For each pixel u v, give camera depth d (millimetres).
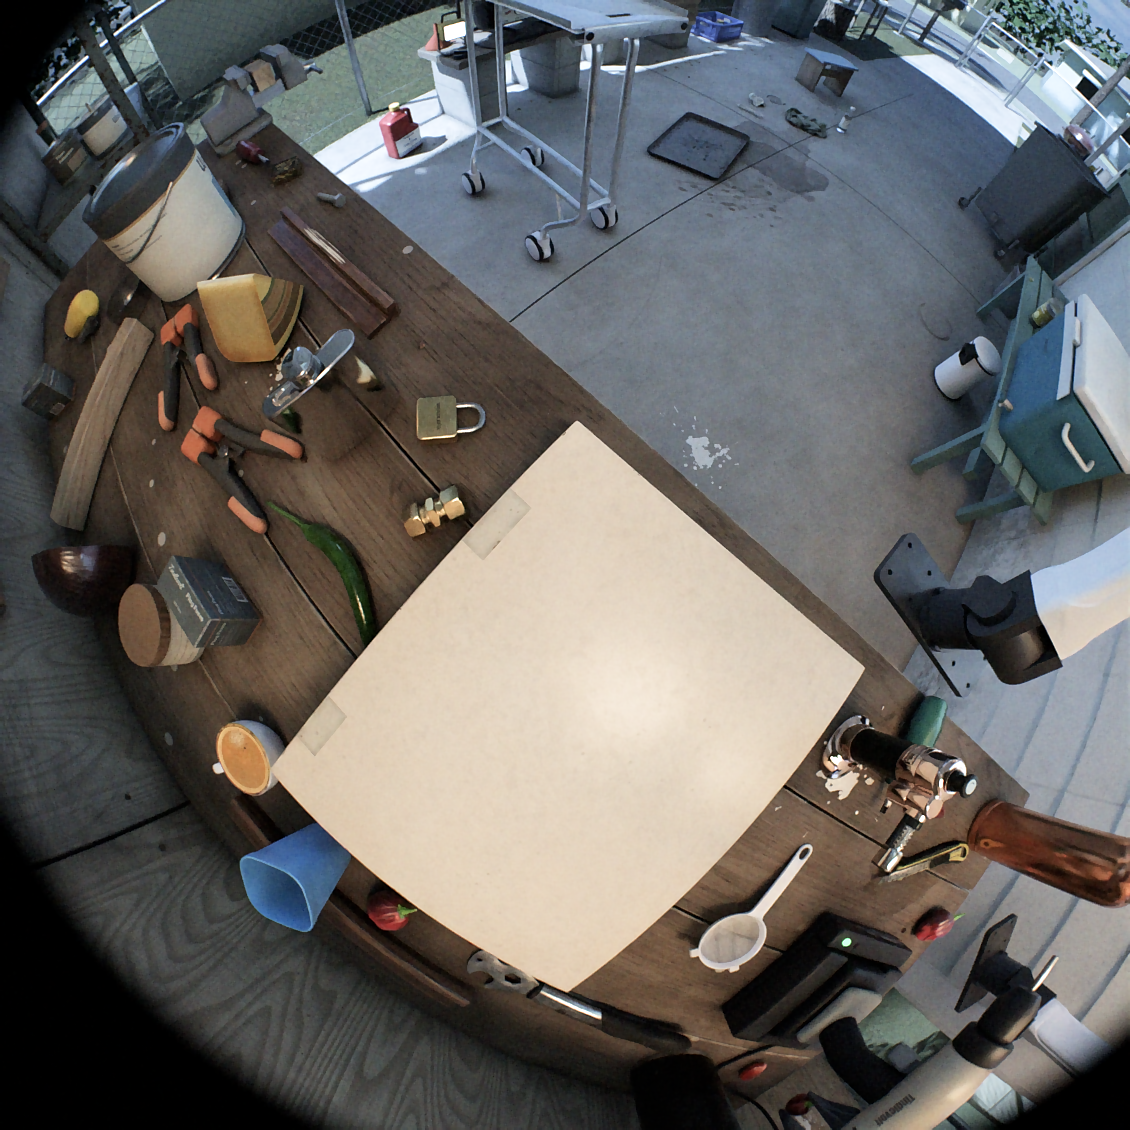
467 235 1452
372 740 232
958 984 299
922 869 298
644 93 1934
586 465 313
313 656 289
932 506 1461
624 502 310
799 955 250
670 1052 183
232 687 259
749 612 303
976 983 231
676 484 386
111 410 271
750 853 302
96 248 322
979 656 379
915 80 3145
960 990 283
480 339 394
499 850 224
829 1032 166
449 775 236
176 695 236
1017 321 1274
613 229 1559
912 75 3203
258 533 305
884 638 1289
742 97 2094
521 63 1683
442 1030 173
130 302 297
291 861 167
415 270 404
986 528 1391
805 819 318
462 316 398
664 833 247
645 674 280
